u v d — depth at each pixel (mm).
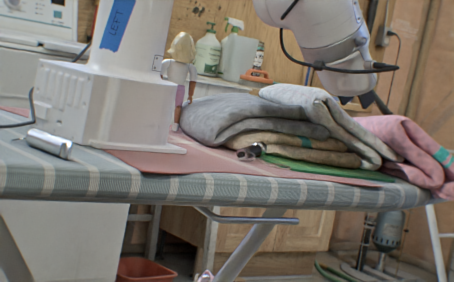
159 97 935
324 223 4013
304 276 4097
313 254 4108
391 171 1171
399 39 4583
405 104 4968
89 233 2794
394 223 4463
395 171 1162
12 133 885
